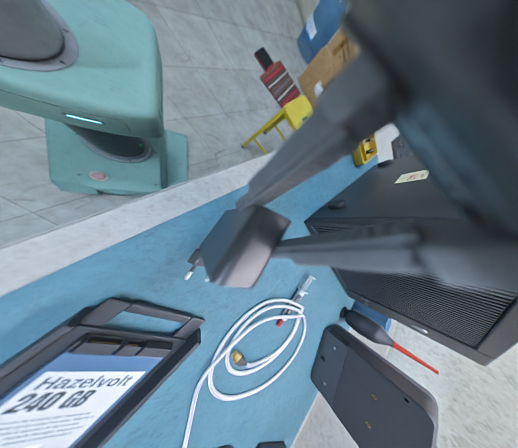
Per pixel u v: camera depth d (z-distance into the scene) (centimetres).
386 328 31.5
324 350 26.1
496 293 10.3
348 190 25.1
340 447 23.6
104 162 46.4
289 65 117.0
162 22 68.1
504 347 13.2
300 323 22.8
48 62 18.0
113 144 39.7
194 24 75.8
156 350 10.0
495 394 22.8
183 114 76.7
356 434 18.9
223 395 15.0
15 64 16.8
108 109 21.9
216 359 13.6
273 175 5.1
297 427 25.4
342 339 25.4
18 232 50.7
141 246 10.0
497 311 11.2
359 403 19.9
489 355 15.6
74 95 19.6
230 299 14.7
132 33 22.3
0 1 13.2
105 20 20.5
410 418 16.3
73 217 57.7
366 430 18.4
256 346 17.6
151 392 9.6
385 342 24.6
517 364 24.3
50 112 21.5
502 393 22.6
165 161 63.3
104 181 46.8
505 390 22.8
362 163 27.9
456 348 19.0
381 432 17.4
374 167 33.2
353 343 24.6
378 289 21.7
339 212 18.1
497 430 20.5
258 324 16.4
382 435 17.3
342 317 31.6
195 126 80.6
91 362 8.1
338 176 25.6
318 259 5.0
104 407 8.7
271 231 6.7
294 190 19.0
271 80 105.9
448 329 17.4
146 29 23.3
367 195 19.3
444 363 27.5
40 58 17.5
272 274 18.0
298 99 68.0
